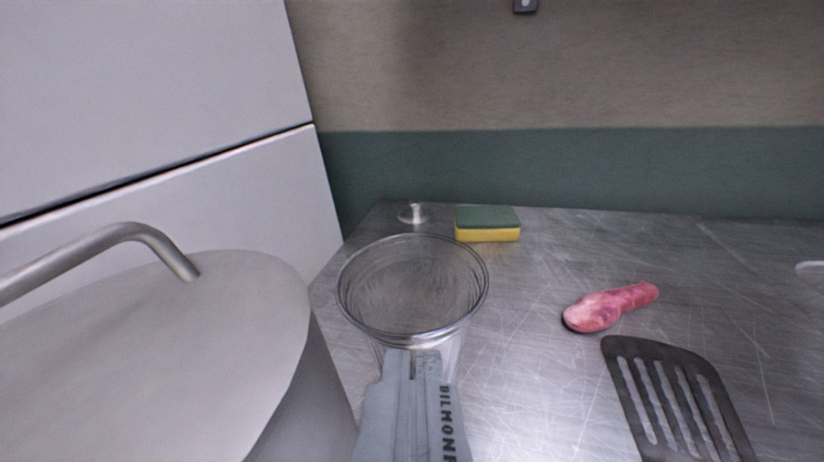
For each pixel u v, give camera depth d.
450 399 0.083
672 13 0.321
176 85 0.239
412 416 0.078
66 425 0.064
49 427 0.064
